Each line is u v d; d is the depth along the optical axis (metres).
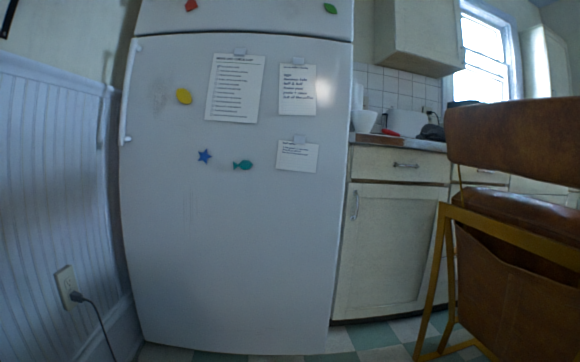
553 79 1.462
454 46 1.302
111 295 0.718
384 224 1.055
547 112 0.353
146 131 0.731
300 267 0.851
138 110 0.719
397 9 1.224
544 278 0.379
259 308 0.852
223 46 0.733
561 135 0.325
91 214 0.645
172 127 0.743
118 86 0.756
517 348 0.488
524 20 1.701
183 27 0.704
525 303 0.450
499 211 0.562
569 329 0.302
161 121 0.735
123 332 0.729
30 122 0.358
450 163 1.080
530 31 1.542
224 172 0.782
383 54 1.410
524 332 0.459
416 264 1.105
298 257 0.846
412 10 1.243
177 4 0.687
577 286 0.311
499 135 0.496
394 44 1.264
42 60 0.358
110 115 0.728
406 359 0.902
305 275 0.857
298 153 0.800
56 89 0.431
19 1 0.221
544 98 0.363
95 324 0.578
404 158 1.024
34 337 0.302
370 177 1.014
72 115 0.520
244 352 0.870
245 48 0.743
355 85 1.116
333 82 0.792
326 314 0.889
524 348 0.457
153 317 0.805
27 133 0.352
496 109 0.498
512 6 1.665
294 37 0.759
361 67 1.556
